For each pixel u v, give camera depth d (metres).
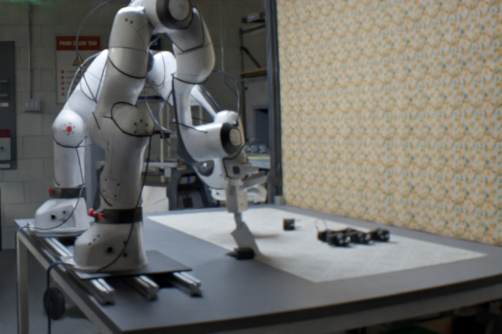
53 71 6.927
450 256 1.807
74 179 2.465
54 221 2.452
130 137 1.743
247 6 7.371
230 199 1.961
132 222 1.787
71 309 4.456
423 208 2.262
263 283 1.692
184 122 2.027
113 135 1.778
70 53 6.961
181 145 2.028
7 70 6.825
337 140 2.804
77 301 1.822
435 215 2.188
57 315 4.185
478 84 1.984
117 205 1.804
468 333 2.562
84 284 1.746
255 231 2.496
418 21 2.279
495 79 1.910
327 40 2.859
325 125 2.886
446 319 2.860
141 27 1.845
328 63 2.855
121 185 1.803
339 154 2.792
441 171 2.157
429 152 2.230
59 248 2.168
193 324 1.389
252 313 1.430
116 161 1.793
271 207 3.156
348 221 2.597
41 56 6.909
